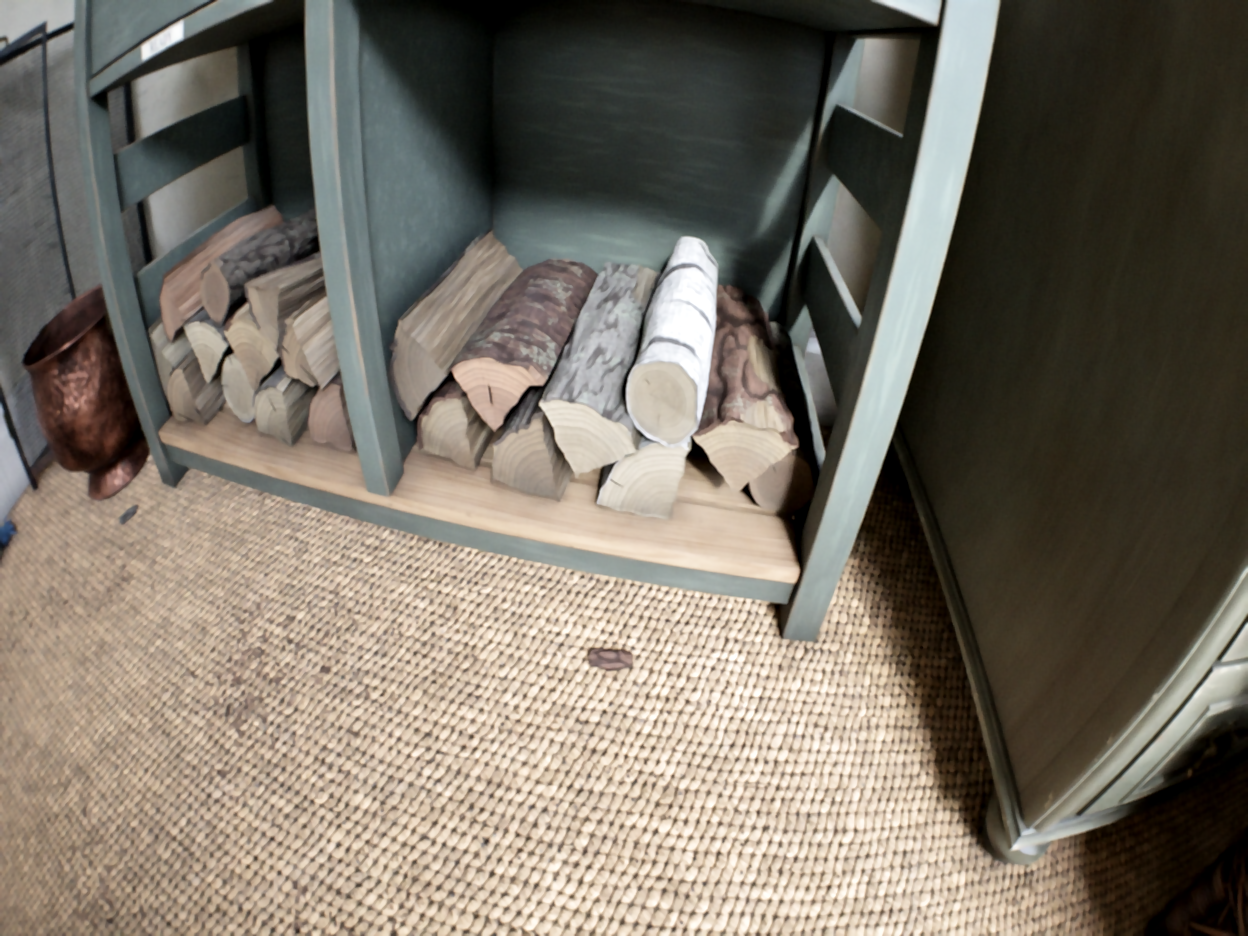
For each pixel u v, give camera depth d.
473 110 0.630
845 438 0.469
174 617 0.458
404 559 0.616
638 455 0.552
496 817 0.424
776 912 0.392
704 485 0.643
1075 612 0.356
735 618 0.630
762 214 0.758
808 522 0.563
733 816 0.457
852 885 0.410
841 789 0.483
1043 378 0.439
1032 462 0.449
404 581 0.593
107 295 0.421
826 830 0.451
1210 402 0.225
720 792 0.474
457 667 0.528
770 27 0.617
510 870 0.391
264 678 0.452
